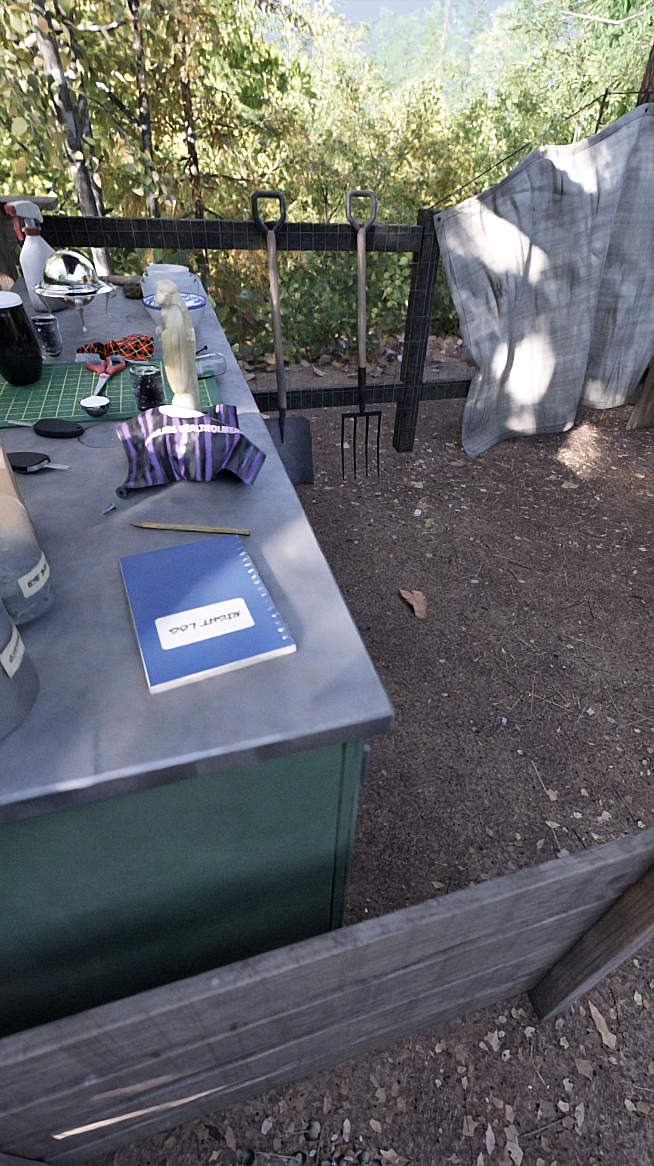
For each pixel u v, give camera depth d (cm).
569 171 213.9
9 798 39.1
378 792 133.3
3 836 44.7
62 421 84.7
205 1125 87.7
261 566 60.8
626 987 104.7
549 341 255.4
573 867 58.8
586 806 133.1
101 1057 51.1
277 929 76.4
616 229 237.3
